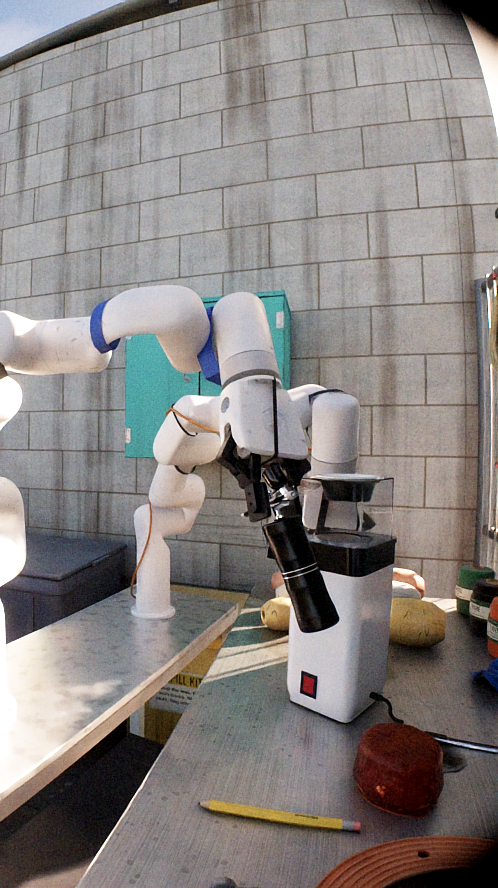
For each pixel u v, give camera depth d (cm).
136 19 228.6
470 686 65.7
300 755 52.2
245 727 58.5
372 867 33.0
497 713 57.5
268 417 55.0
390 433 180.2
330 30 185.1
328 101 186.7
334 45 184.8
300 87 190.8
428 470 175.2
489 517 152.3
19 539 86.0
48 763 67.2
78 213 229.8
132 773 122.7
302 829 40.4
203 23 206.2
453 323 171.6
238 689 68.6
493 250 165.7
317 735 56.2
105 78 225.0
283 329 164.4
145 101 217.0
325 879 32.3
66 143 232.8
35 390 238.4
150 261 216.0
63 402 232.5
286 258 194.2
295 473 55.3
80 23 224.8
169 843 39.2
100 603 138.1
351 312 185.2
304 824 40.7
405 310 177.9
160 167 214.3
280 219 194.9
